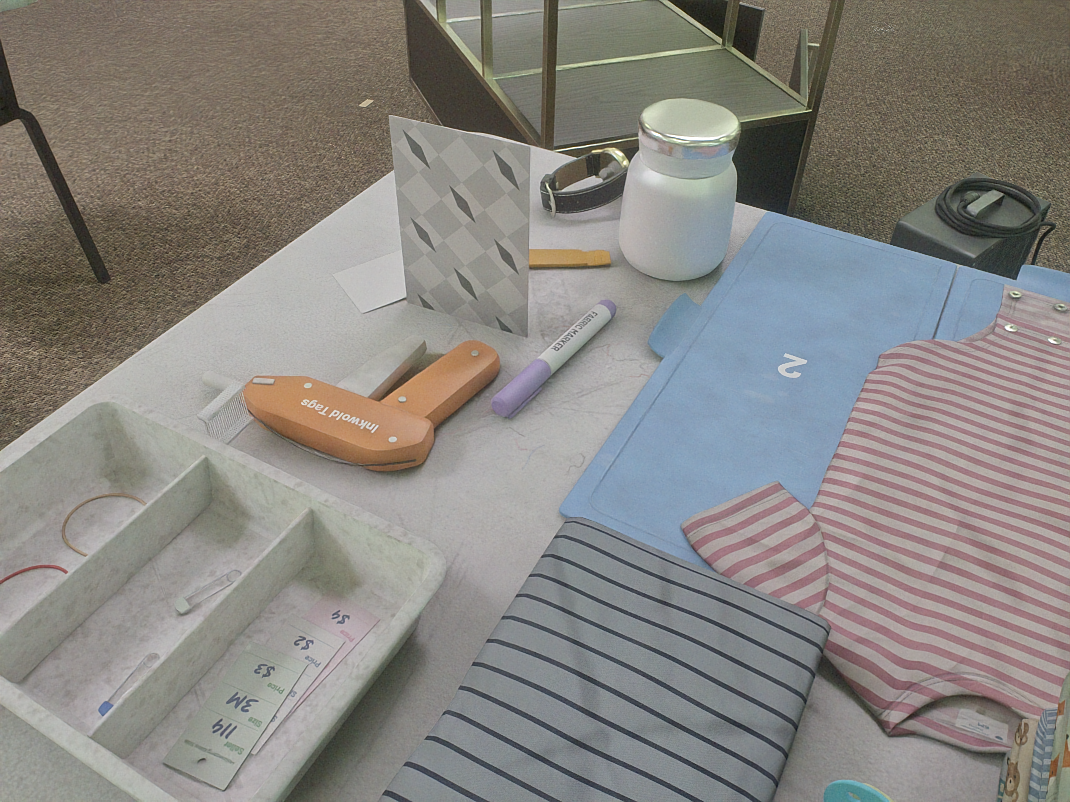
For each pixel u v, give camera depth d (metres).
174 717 0.423
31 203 2.193
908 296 0.688
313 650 0.450
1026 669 0.443
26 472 0.495
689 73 1.842
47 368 1.732
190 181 2.284
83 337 1.805
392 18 3.177
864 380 0.613
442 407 0.569
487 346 0.609
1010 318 0.661
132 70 2.805
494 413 0.589
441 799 0.359
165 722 0.421
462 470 0.551
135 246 2.056
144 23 3.111
